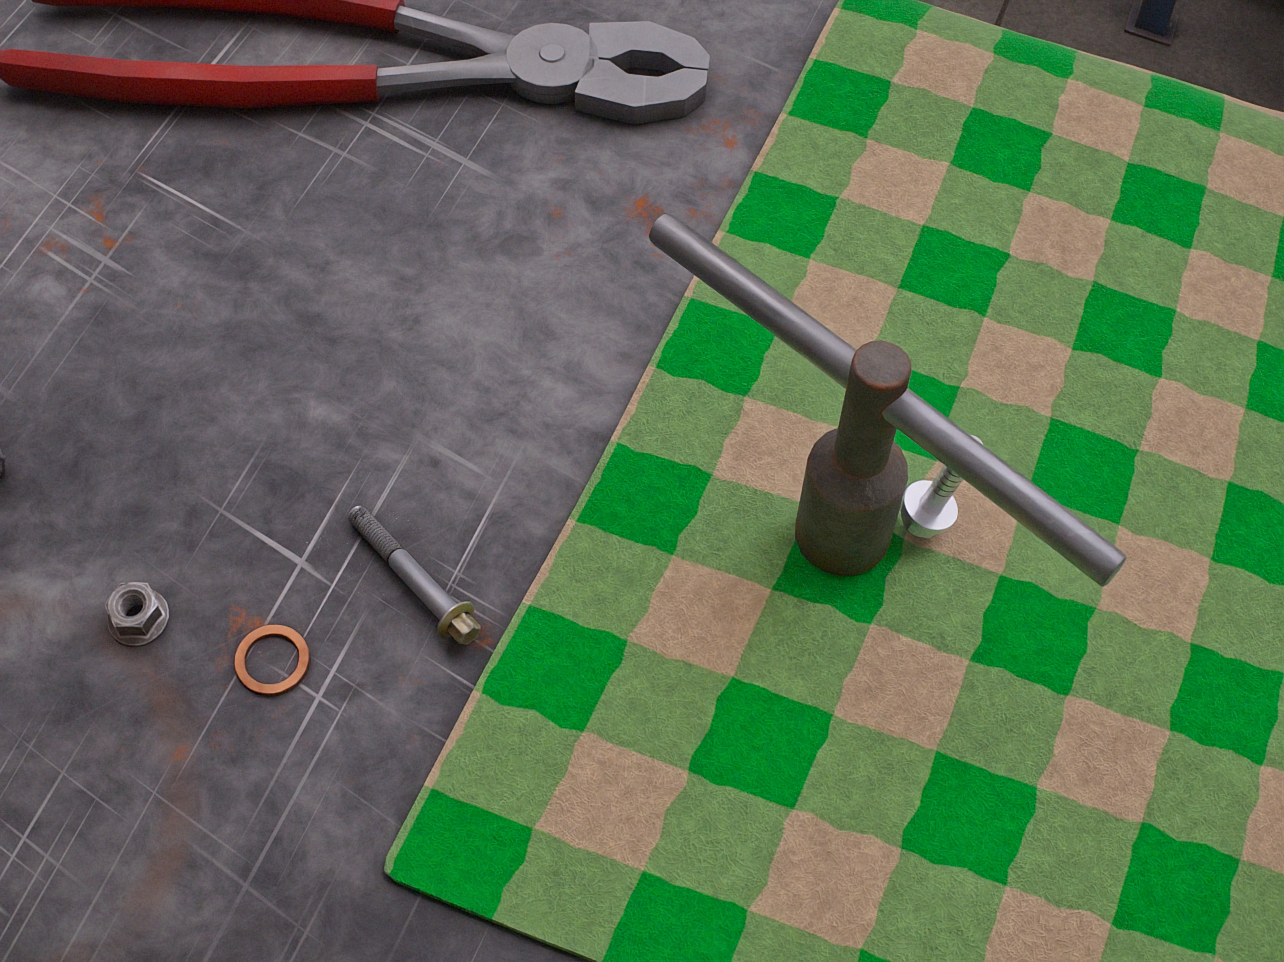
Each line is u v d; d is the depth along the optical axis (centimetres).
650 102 50.0
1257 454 43.9
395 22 52.1
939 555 42.0
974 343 45.8
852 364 35.7
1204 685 40.0
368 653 40.6
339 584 41.6
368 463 43.6
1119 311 46.6
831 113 50.7
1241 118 51.2
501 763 38.7
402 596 41.5
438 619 41.1
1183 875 37.2
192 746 39.0
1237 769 38.7
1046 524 34.2
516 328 46.2
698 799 38.3
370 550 42.2
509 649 40.3
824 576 41.6
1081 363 45.5
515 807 38.1
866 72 51.5
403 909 37.0
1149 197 49.0
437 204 48.7
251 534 42.4
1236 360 45.7
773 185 49.0
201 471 43.4
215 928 36.5
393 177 49.3
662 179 49.4
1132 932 36.5
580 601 41.1
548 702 39.6
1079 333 46.1
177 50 52.5
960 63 51.7
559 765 38.7
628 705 39.6
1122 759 38.9
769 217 48.3
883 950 36.3
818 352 36.6
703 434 44.0
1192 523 42.6
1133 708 39.6
